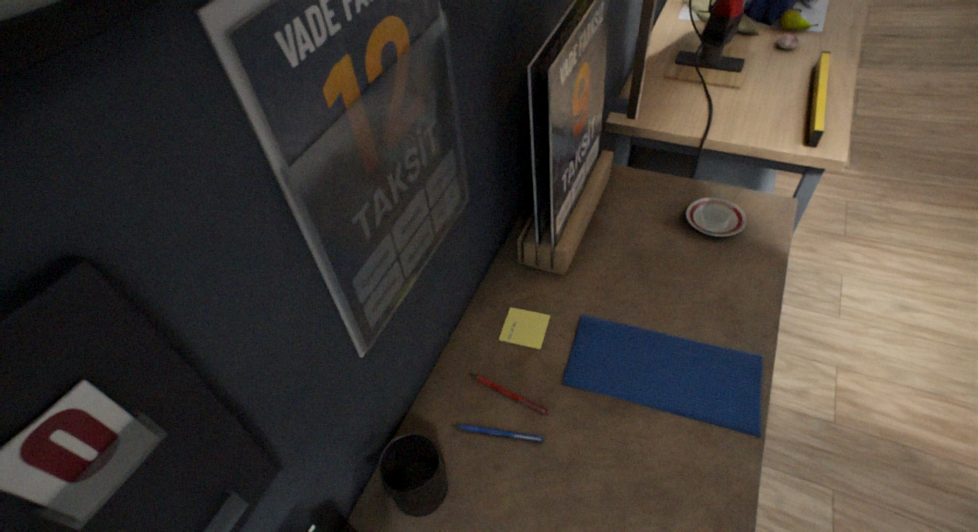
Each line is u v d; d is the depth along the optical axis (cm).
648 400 92.0
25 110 33.0
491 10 83.5
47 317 35.1
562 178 100.5
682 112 170.0
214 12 41.0
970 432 179.8
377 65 59.4
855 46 186.1
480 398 94.4
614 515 81.5
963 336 200.7
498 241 114.9
